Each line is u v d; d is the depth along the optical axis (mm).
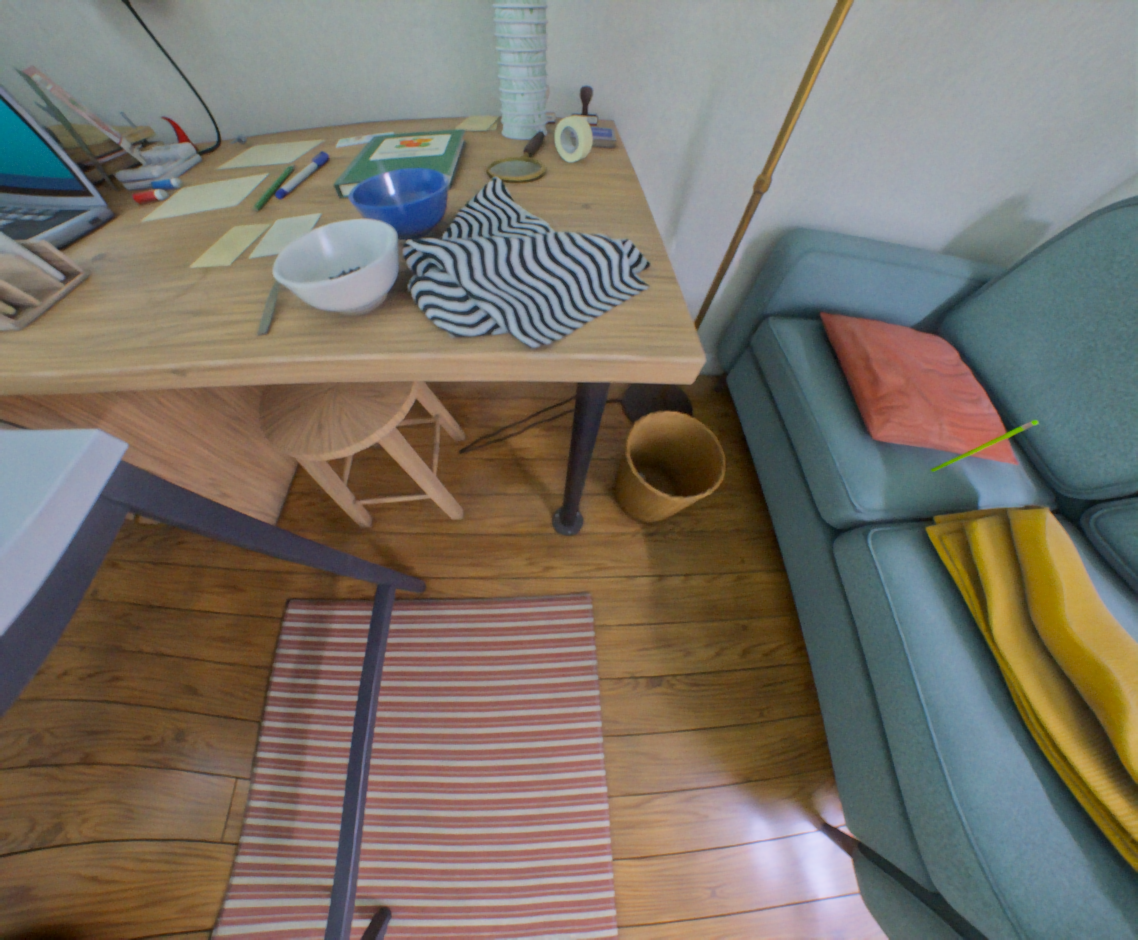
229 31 421
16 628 147
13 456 167
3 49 438
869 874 444
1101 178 594
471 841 592
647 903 549
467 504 964
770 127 572
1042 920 296
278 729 662
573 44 473
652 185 687
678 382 274
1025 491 574
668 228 775
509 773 658
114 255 321
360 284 224
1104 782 318
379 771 644
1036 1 412
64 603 165
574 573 882
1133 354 467
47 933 495
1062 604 362
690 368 259
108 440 186
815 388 679
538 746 686
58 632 162
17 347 241
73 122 497
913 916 381
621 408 1156
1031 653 387
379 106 537
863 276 709
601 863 580
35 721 624
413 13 426
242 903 509
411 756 663
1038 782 340
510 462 1037
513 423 1108
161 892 514
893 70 471
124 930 494
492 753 676
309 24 424
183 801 578
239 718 669
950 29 428
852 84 494
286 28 424
